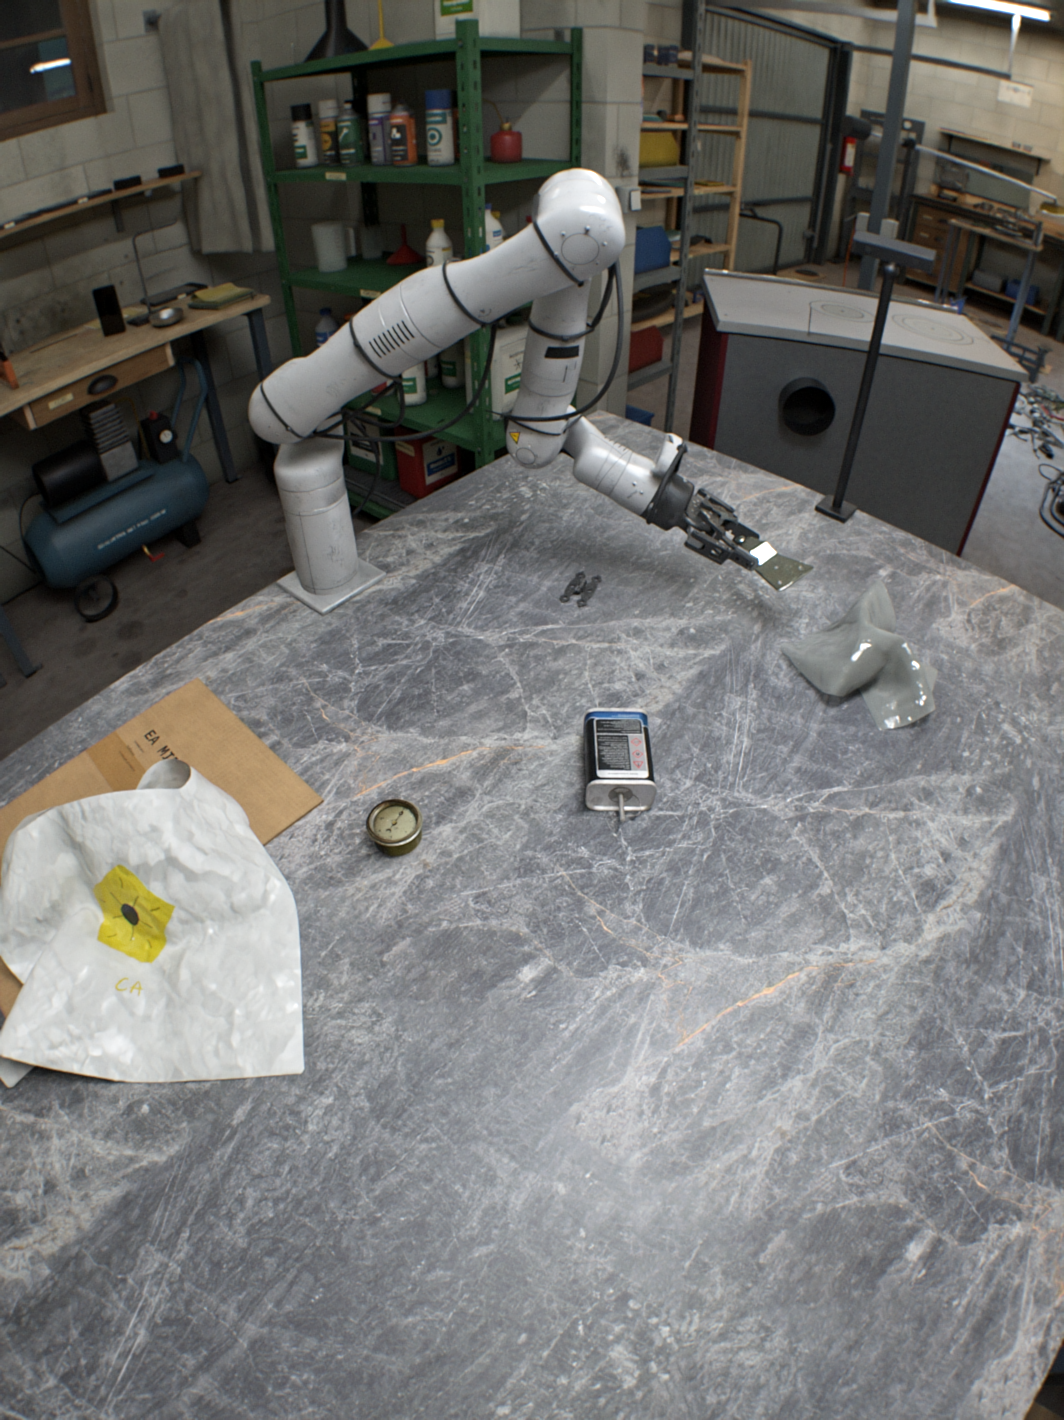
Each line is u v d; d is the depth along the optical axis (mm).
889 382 1805
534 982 674
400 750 869
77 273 2013
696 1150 562
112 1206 516
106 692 949
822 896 725
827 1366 428
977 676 944
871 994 648
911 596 1066
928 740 865
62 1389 400
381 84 1789
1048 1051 587
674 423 3204
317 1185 544
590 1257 505
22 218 1589
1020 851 747
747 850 767
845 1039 620
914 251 861
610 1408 421
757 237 5110
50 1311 445
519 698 924
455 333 742
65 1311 447
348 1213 529
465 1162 561
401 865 763
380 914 724
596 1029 641
